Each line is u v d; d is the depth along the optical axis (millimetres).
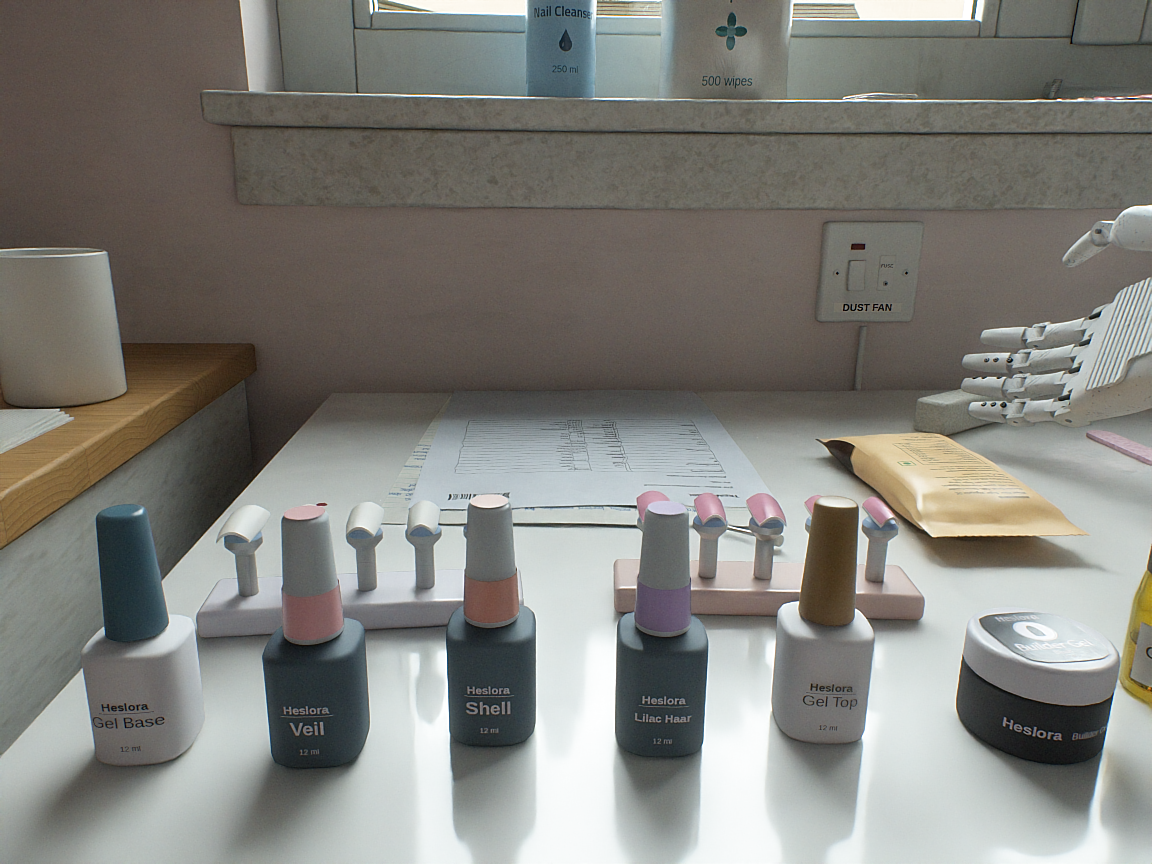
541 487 517
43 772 274
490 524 270
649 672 271
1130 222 518
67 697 313
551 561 426
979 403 597
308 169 716
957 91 844
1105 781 275
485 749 285
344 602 357
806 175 739
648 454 580
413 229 745
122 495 525
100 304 546
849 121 712
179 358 694
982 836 251
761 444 620
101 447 487
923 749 288
